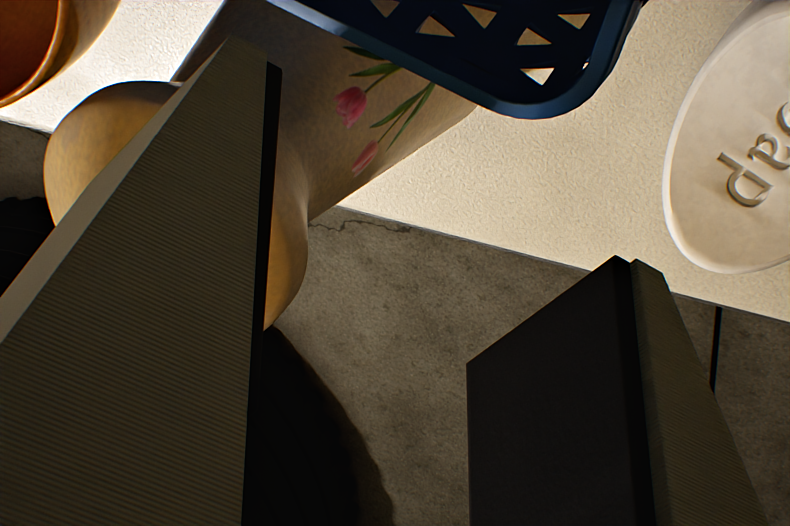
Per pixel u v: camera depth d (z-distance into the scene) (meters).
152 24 0.530
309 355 1.942
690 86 0.426
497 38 0.353
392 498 2.018
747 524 0.137
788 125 0.415
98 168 0.379
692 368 0.144
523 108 0.336
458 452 1.918
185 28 0.525
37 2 0.514
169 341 0.107
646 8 0.445
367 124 0.418
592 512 0.135
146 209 0.112
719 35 0.440
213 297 0.111
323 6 0.348
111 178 0.123
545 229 0.504
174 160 0.116
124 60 0.545
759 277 0.477
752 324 1.621
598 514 0.135
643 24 0.448
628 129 0.469
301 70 0.407
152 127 0.126
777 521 1.751
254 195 0.120
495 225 0.512
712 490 0.136
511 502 0.145
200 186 0.116
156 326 0.107
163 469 0.101
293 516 1.908
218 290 0.112
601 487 0.136
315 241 1.832
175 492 0.100
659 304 0.146
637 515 0.131
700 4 0.437
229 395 0.107
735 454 0.141
